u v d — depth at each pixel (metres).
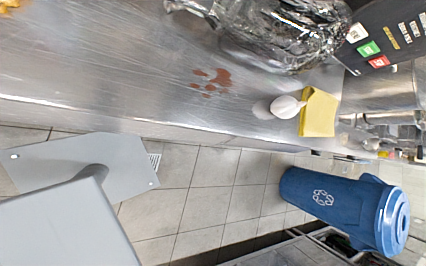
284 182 1.436
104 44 0.141
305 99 0.299
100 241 0.127
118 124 0.201
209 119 0.197
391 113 0.654
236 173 1.222
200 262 1.057
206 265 1.080
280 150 0.405
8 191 0.625
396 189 0.982
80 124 0.194
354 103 0.479
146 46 0.160
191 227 1.025
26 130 0.651
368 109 0.481
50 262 0.112
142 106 0.157
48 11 0.123
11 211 0.103
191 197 1.027
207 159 1.091
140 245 0.869
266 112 0.251
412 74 0.353
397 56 0.245
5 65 0.111
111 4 0.144
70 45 0.129
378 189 0.981
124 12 0.150
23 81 0.116
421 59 0.352
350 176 2.340
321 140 0.341
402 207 0.919
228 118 0.212
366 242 0.929
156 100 0.164
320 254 1.187
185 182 1.007
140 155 0.861
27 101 0.118
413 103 0.393
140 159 0.861
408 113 0.615
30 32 0.118
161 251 0.926
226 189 1.172
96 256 0.126
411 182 2.665
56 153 0.688
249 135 0.232
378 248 0.863
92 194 0.125
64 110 0.162
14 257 0.103
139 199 0.868
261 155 1.367
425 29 0.194
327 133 0.339
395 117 0.652
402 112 0.627
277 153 1.478
